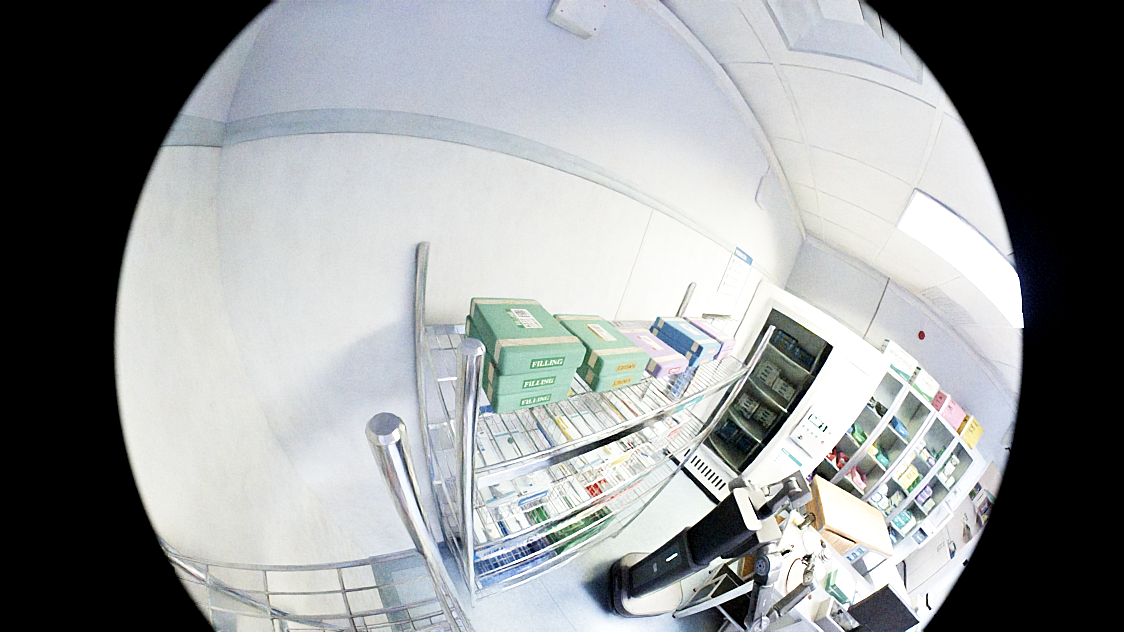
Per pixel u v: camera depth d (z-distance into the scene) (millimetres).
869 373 1067
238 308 286
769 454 1706
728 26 324
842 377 1246
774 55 340
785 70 382
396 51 232
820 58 223
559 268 748
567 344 436
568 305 842
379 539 939
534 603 1142
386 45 211
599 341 576
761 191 1092
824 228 1600
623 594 1118
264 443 378
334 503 683
